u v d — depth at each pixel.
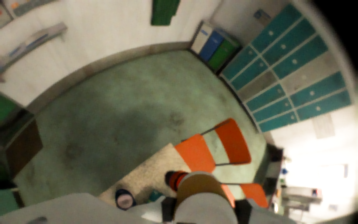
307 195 0.880
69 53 0.727
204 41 1.468
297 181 1.257
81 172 1.014
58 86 0.976
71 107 1.121
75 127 1.092
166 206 0.070
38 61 0.522
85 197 0.060
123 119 1.237
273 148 1.754
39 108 0.958
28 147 0.867
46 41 0.430
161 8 0.694
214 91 1.709
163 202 0.073
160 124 1.320
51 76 0.785
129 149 1.183
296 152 1.178
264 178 1.496
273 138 1.664
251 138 1.721
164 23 0.963
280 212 1.685
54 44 0.516
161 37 1.291
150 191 0.440
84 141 1.089
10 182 0.672
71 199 0.053
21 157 0.806
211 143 1.431
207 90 1.664
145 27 0.974
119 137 1.186
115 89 1.297
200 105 1.534
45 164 0.910
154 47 1.459
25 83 0.562
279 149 1.598
